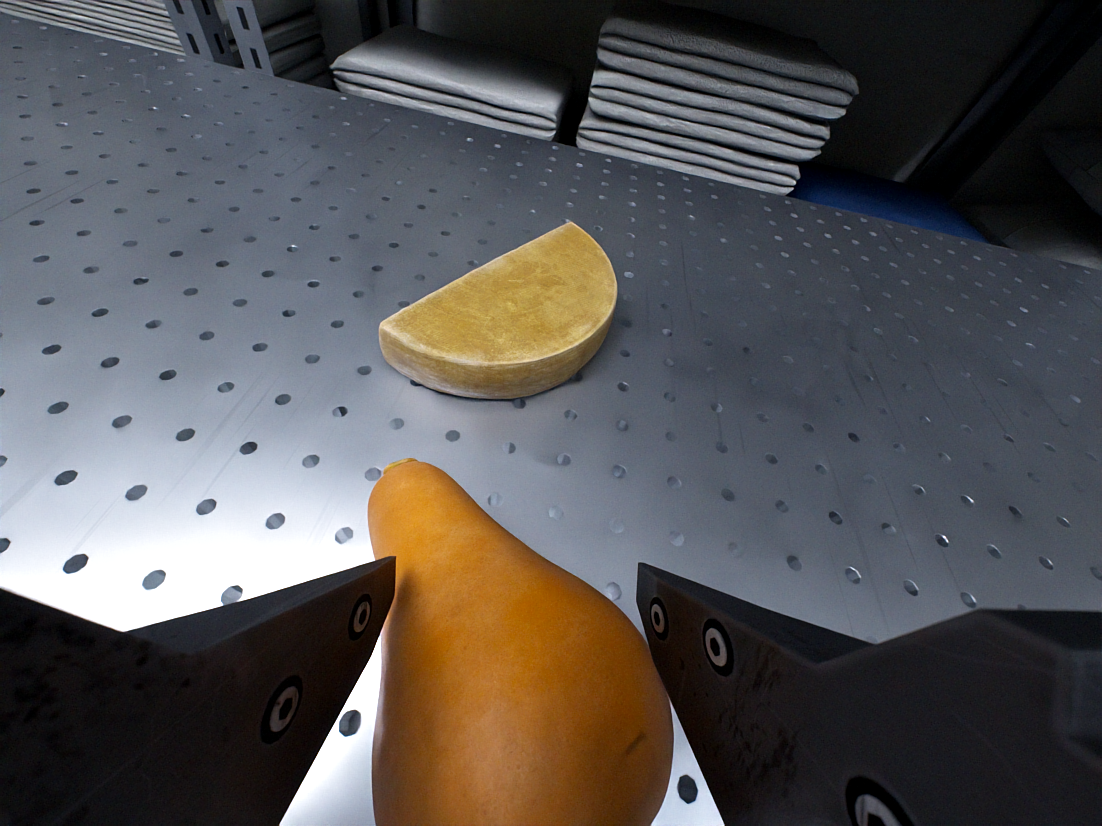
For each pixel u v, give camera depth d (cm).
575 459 18.4
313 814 10.7
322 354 19.8
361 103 38.0
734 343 25.1
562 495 17.2
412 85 62.4
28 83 31.0
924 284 33.4
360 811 10.9
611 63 56.1
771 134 59.3
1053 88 79.7
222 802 5.2
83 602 12.6
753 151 61.5
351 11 87.6
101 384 17.1
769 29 64.7
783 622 6.5
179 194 25.6
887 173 94.7
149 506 14.6
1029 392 26.6
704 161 63.7
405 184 30.5
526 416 19.4
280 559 14.2
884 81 82.8
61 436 15.6
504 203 31.0
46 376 17.0
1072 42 73.2
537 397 20.2
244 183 27.4
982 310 32.2
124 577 13.2
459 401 19.4
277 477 15.9
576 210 32.0
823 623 15.7
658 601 8.9
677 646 8.1
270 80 38.0
